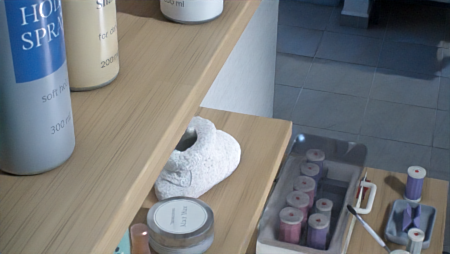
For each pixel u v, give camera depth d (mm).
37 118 446
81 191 456
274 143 989
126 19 639
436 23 4211
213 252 825
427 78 3725
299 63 3824
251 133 1006
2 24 409
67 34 519
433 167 3144
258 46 1529
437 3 4028
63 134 465
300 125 3380
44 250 414
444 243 2773
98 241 421
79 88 542
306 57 3874
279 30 4109
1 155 459
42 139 454
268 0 1549
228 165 913
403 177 1663
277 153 971
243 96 1471
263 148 980
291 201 1432
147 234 744
